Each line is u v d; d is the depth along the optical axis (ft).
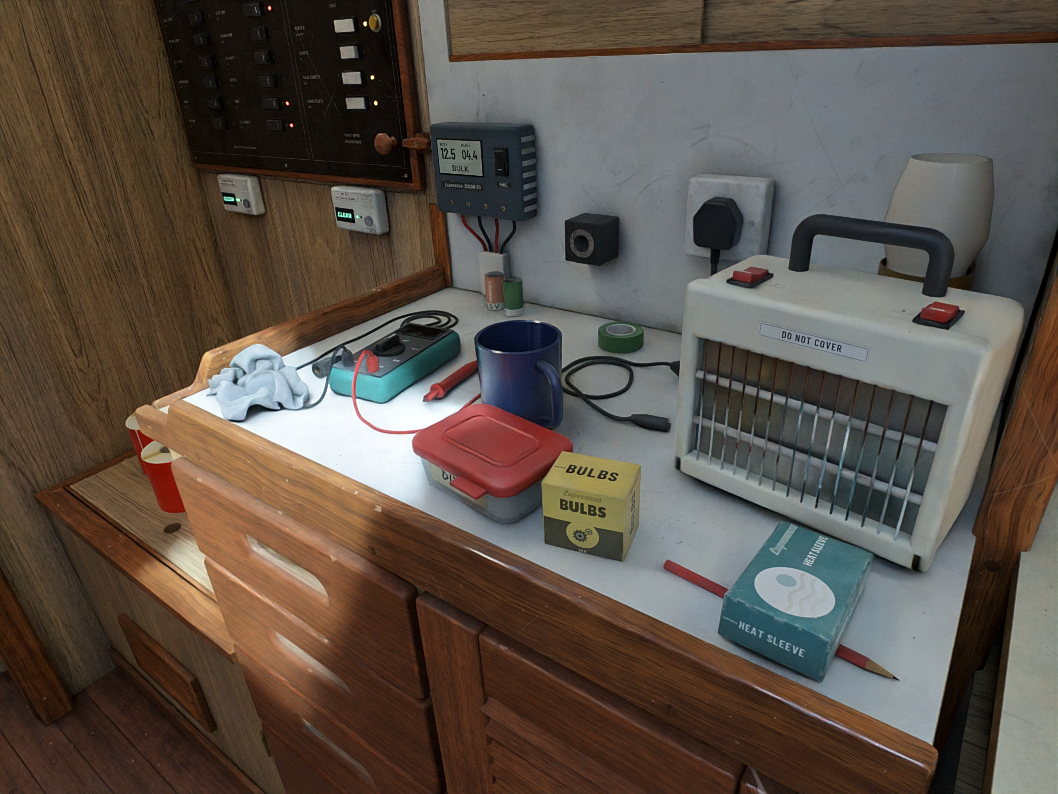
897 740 0.986
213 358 2.429
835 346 1.335
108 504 3.850
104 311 4.069
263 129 3.653
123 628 3.905
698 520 1.645
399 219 3.390
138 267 4.169
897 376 1.272
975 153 1.889
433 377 2.435
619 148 2.531
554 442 1.718
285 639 2.424
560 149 2.682
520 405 1.957
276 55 3.356
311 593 2.041
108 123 3.839
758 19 2.125
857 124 2.035
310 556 1.902
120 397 4.270
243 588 2.354
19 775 3.972
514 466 1.627
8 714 4.361
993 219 1.926
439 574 1.516
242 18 3.396
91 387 4.113
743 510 1.671
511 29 2.618
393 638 1.796
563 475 1.526
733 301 1.462
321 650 2.142
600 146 2.574
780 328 1.405
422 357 2.387
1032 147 1.808
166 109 4.076
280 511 2.015
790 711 1.054
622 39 2.376
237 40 3.487
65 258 3.829
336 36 3.067
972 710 1.571
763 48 2.107
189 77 3.868
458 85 2.850
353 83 3.099
